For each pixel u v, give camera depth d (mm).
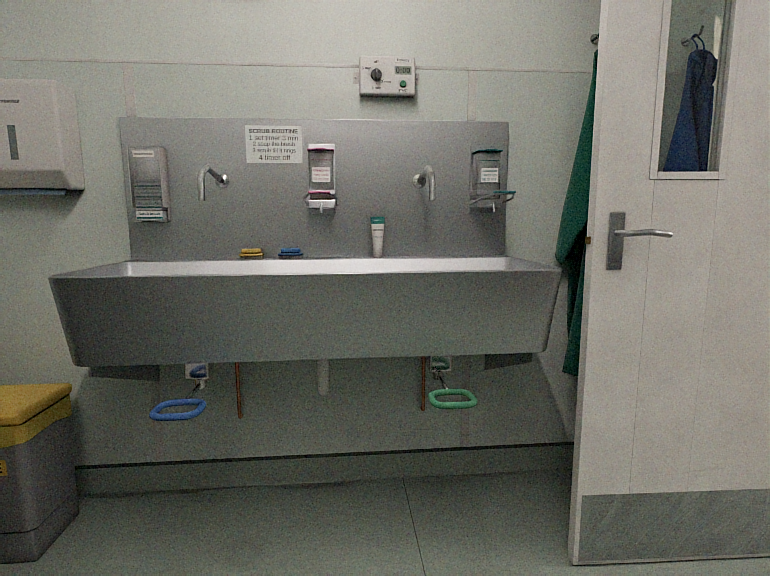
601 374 1328
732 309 1319
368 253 1759
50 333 1713
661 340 1322
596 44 1727
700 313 1316
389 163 1715
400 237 1760
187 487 1846
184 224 1685
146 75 1609
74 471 1648
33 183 1536
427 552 1487
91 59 1586
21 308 1690
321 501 1759
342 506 1727
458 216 1767
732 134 1243
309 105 1671
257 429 1838
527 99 1735
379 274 1252
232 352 1271
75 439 1780
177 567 1429
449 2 1660
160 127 1628
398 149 1710
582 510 1391
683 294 1305
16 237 1652
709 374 1346
